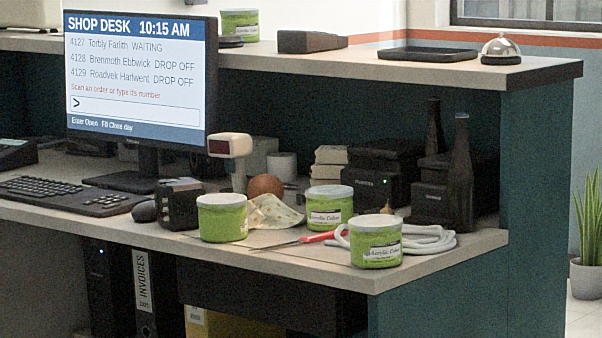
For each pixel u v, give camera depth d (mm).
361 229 2127
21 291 3082
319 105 2899
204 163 2916
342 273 2133
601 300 4572
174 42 2705
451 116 2686
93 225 2497
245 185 2621
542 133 2469
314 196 2385
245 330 3014
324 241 2303
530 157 2447
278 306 2259
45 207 2648
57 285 3171
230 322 2961
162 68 2741
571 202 4764
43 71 3460
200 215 2333
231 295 2325
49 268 3140
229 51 2749
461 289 2327
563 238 2624
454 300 2314
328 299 2181
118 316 3130
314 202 2392
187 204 2414
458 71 2378
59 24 3273
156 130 2788
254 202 2515
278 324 2272
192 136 2724
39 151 3317
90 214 2559
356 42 4758
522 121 2397
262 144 2914
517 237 2464
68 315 3218
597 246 4574
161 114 2769
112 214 2562
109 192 2694
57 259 3155
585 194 4462
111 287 3093
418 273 2199
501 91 2357
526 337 2571
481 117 2641
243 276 2293
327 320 2196
